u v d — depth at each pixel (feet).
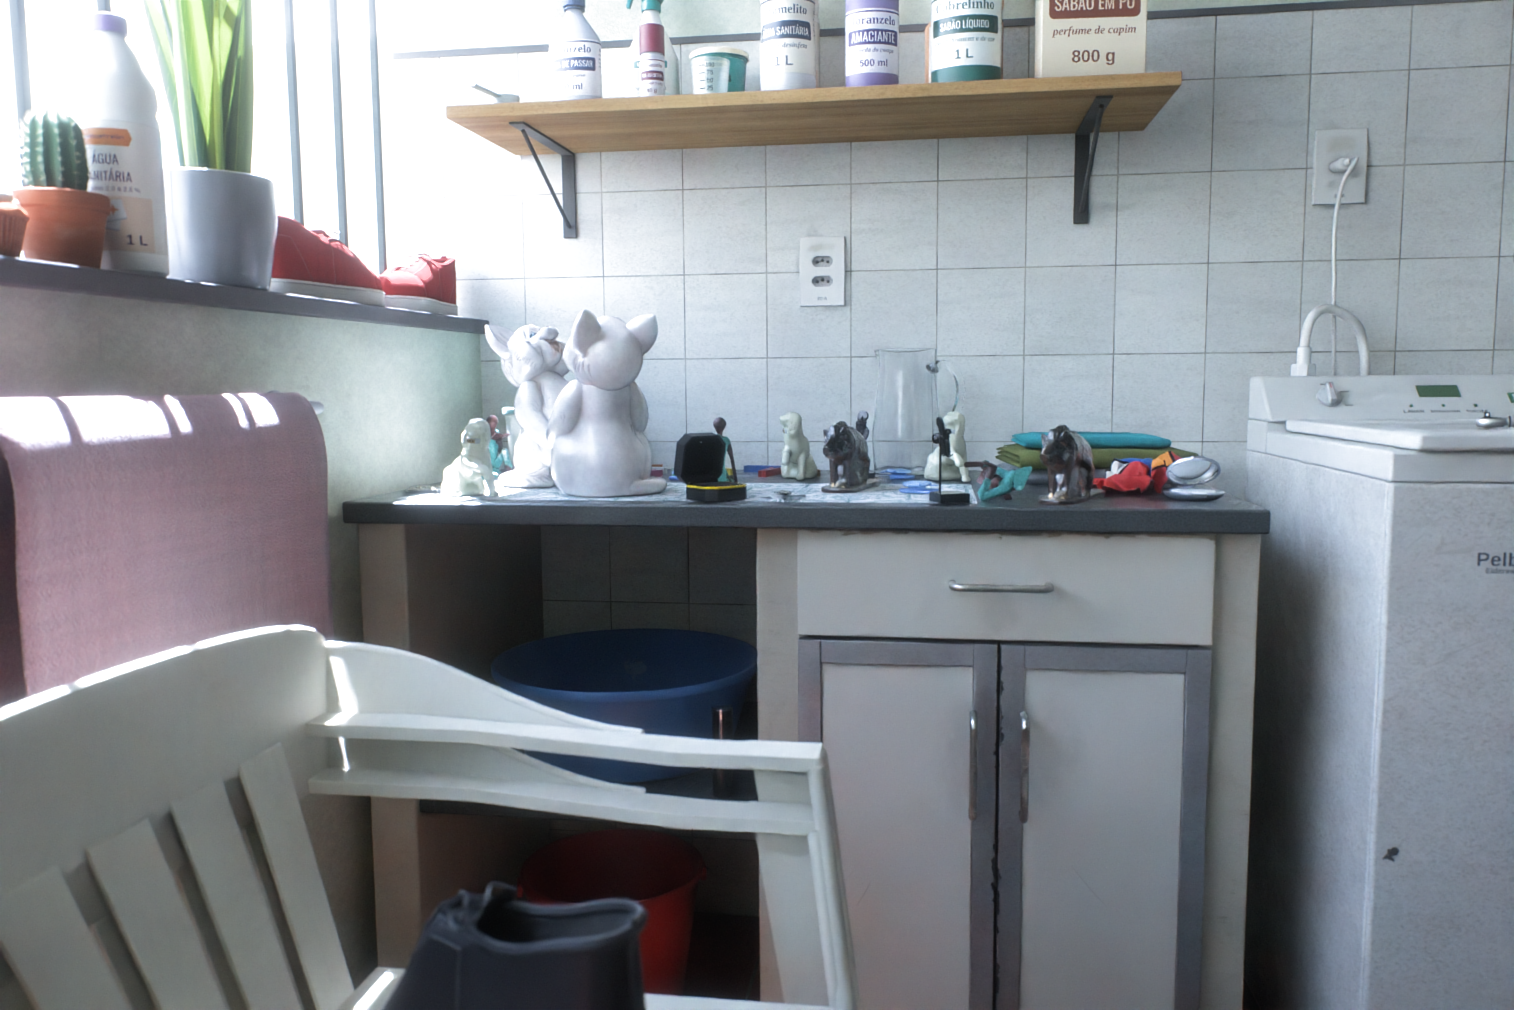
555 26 6.644
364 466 5.527
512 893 2.423
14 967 2.307
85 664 3.238
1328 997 4.777
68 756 2.548
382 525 5.181
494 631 6.238
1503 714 4.199
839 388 6.616
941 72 5.535
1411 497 4.167
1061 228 6.337
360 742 3.608
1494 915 4.279
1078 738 4.756
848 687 4.882
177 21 4.354
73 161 3.694
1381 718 4.267
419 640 5.330
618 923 2.357
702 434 5.054
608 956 2.192
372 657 3.604
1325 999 4.813
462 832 5.835
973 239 6.414
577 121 5.883
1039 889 4.849
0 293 3.370
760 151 6.542
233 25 4.462
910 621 4.795
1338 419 5.595
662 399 6.782
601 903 2.363
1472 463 4.124
